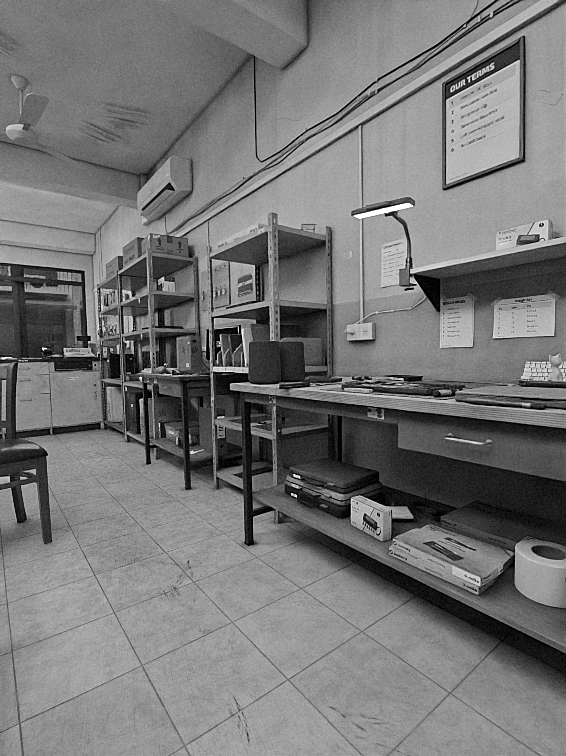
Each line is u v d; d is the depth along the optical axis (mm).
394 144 1849
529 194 1409
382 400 1113
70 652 1168
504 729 898
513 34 1414
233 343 2455
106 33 2496
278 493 1831
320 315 2322
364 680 1050
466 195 1592
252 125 2764
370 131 1955
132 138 3732
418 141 1748
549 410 804
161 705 984
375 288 1989
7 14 2325
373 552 1266
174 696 1010
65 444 4076
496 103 1470
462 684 1028
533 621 920
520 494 1493
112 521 2122
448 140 1629
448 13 1600
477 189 1556
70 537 1936
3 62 2710
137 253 3661
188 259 3508
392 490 1839
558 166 1332
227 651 1166
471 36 1534
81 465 3257
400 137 1820
